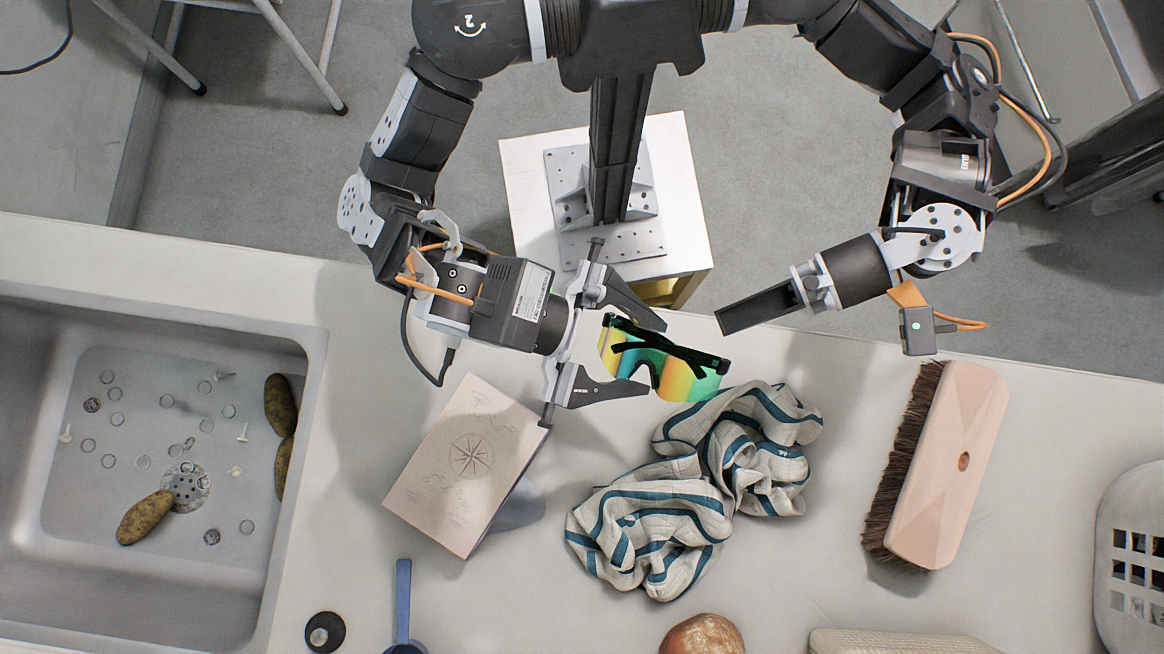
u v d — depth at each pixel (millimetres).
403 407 897
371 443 891
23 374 1105
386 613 864
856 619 862
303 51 1623
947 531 808
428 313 596
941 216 599
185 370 1164
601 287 652
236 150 1905
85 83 1641
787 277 1856
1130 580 795
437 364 904
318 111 1919
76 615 914
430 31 660
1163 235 1869
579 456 888
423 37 664
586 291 648
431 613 864
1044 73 1475
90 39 1636
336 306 914
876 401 896
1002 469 885
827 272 632
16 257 923
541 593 866
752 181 1890
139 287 918
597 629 861
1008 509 878
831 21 694
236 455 1146
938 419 820
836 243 1867
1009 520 877
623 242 1373
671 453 868
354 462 888
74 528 1131
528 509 879
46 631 860
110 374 1164
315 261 922
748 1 676
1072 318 1840
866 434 891
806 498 881
